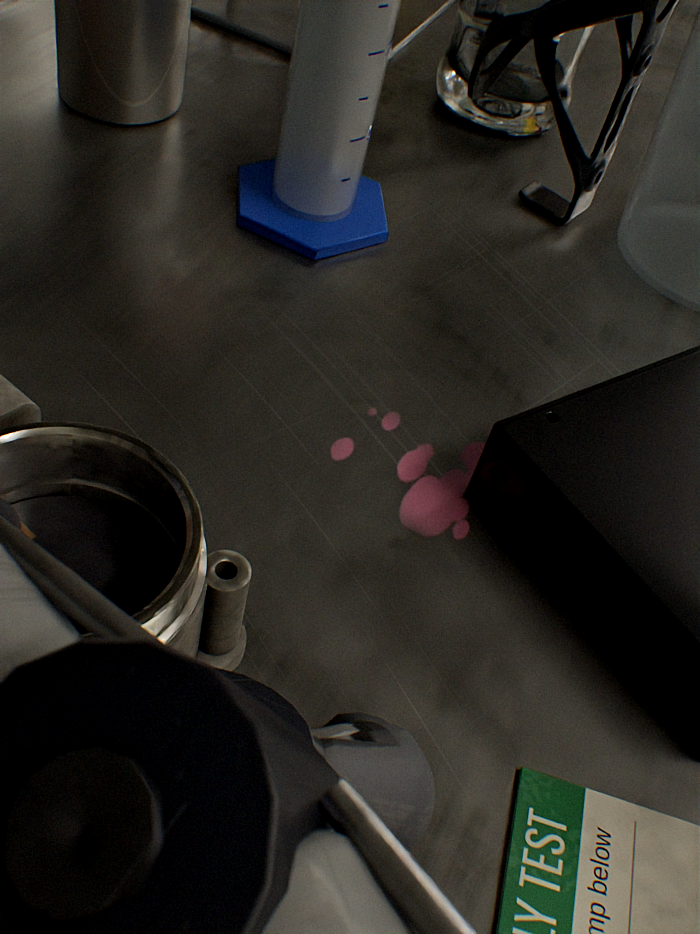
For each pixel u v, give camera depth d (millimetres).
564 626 367
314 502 385
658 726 346
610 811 319
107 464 314
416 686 339
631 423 391
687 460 382
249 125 559
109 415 396
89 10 490
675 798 329
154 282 455
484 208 545
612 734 340
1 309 426
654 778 332
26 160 500
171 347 429
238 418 408
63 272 449
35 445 306
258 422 408
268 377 427
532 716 340
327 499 388
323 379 432
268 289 466
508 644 357
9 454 304
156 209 492
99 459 314
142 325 435
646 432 389
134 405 402
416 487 399
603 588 355
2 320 421
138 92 522
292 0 662
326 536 375
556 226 546
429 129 592
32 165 498
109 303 440
